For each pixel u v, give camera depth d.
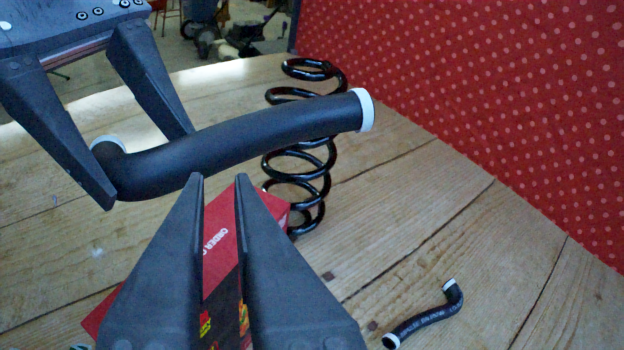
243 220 0.109
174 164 0.153
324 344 0.066
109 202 0.139
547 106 0.639
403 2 0.846
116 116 0.784
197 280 0.095
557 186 0.669
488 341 0.444
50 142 0.130
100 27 0.167
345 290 0.507
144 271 0.078
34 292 0.383
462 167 0.820
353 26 1.010
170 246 0.089
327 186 0.538
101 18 0.162
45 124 0.123
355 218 0.632
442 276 0.547
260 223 0.106
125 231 0.523
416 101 0.932
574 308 0.495
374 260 0.560
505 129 0.748
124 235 0.516
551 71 0.603
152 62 0.179
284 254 0.093
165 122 0.184
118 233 0.516
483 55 0.729
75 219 0.515
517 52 0.656
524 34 0.624
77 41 0.157
